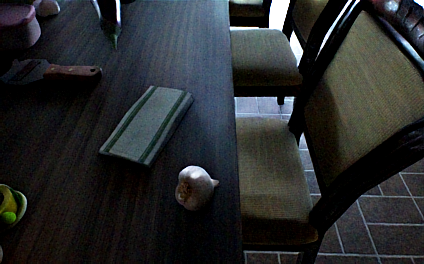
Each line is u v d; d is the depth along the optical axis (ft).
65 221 1.238
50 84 1.904
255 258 3.535
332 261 3.523
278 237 2.178
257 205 2.313
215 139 1.581
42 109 1.732
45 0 2.524
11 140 1.556
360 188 1.736
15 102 1.774
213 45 2.283
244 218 2.239
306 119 2.545
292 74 3.627
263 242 2.202
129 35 2.377
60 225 1.225
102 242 1.177
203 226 1.231
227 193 1.345
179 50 2.223
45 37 2.336
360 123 1.797
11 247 1.158
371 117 1.708
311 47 3.373
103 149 1.479
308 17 3.507
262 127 2.927
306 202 2.366
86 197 1.320
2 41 2.081
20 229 1.210
